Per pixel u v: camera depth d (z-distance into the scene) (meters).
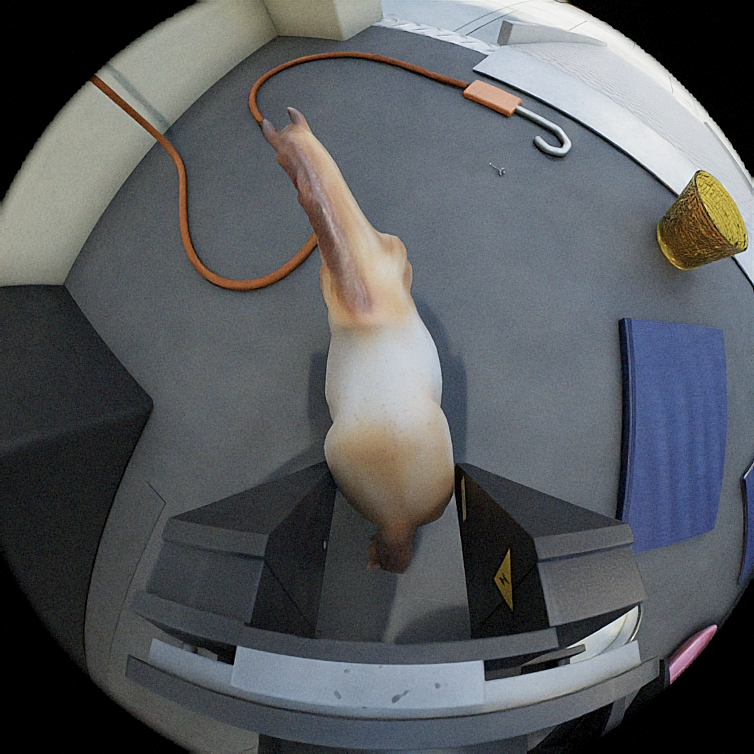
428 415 0.123
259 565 0.058
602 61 0.395
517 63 0.257
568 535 0.060
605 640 0.145
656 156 0.232
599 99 0.243
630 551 0.056
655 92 0.431
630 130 0.237
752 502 0.186
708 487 0.201
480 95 0.253
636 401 0.217
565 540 0.060
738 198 0.257
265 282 0.259
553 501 0.084
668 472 0.209
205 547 0.059
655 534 0.205
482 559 0.095
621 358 0.231
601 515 0.068
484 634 0.082
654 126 0.245
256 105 0.286
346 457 0.123
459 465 0.143
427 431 0.121
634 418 0.217
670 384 0.214
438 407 0.128
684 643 0.183
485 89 0.253
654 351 0.218
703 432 0.206
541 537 0.061
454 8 0.944
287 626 0.069
